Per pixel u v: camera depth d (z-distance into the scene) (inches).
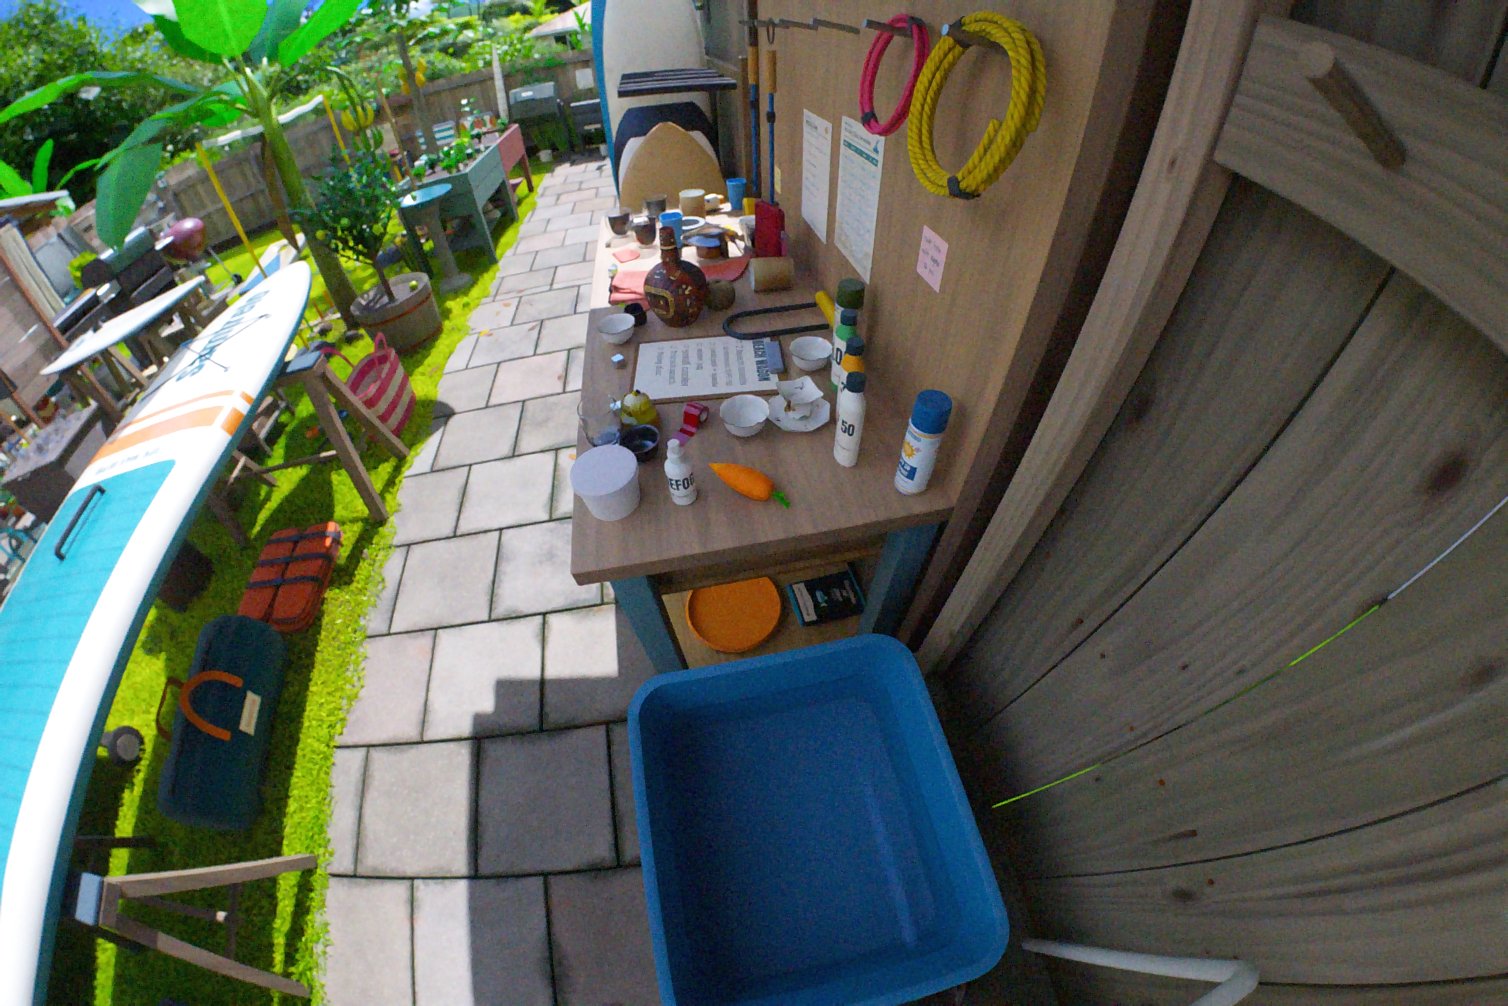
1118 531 18.70
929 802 25.96
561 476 78.85
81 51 204.03
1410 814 6.73
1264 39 6.49
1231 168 8.77
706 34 96.15
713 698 30.22
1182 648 15.69
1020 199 18.52
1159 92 10.78
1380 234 5.84
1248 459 12.36
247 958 31.42
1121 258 13.02
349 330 117.71
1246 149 8.17
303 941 34.44
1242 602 13.01
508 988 35.09
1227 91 7.89
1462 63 3.47
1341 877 8.32
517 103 194.47
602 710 54.76
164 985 25.68
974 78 18.70
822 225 44.27
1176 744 15.94
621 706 55.11
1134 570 18.00
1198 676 14.93
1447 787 5.87
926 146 20.42
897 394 35.85
